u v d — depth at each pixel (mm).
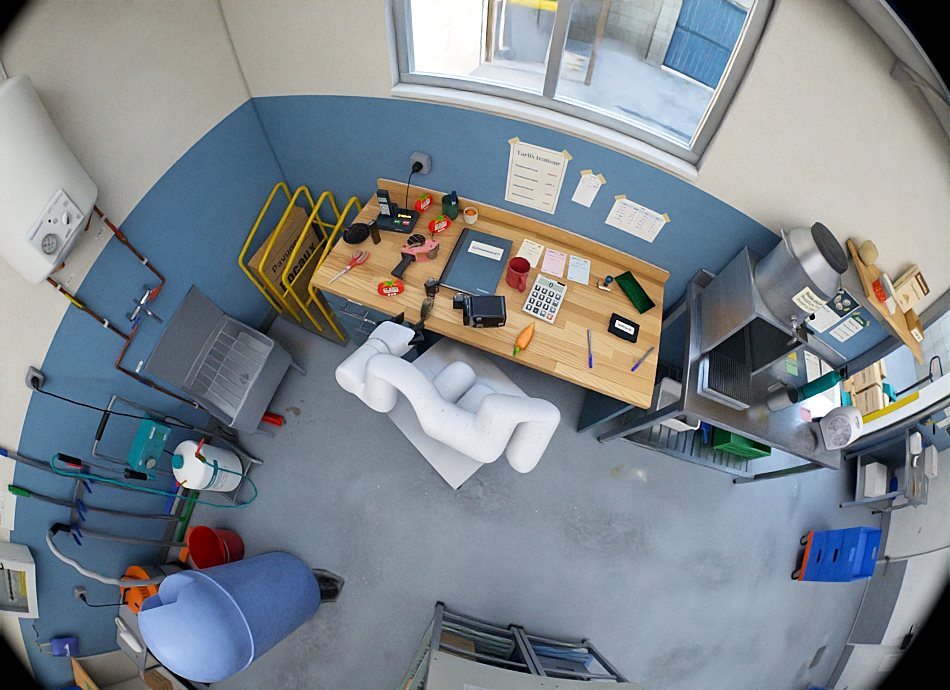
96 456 775
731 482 1625
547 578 1459
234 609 740
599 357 1154
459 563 1504
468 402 834
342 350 2013
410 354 1641
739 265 922
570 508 1629
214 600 696
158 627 457
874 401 1374
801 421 935
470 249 1321
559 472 1718
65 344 673
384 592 1418
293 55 928
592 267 1325
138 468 966
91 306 781
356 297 1247
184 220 1147
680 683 1005
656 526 1552
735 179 769
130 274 948
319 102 1137
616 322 1197
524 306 1220
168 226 1070
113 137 618
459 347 1281
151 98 689
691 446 1545
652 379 1117
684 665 1076
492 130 1046
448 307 1232
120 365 990
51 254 390
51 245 378
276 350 1553
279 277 1771
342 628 1299
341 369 717
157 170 895
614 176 1009
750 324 1103
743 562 1362
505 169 1181
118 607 786
